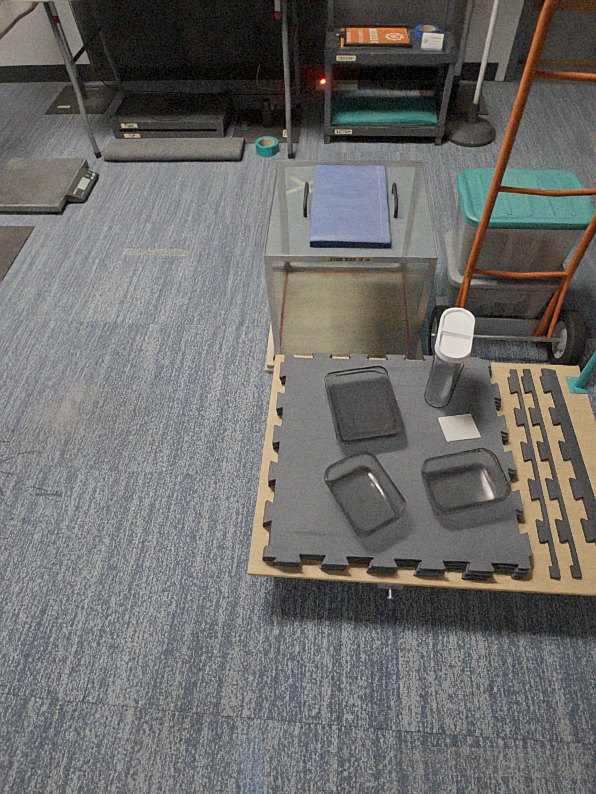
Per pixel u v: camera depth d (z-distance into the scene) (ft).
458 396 4.644
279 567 3.929
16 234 7.334
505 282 5.316
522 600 4.243
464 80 9.743
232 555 4.546
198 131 8.712
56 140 8.907
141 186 7.967
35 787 3.597
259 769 3.630
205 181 7.986
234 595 4.345
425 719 3.776
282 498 4.120
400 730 3.741
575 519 4.071
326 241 4.501
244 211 7.495
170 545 4.616
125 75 10.115
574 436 4.499
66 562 4.551
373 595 4.309
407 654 4.037
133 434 5.316
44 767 3.667
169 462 5.111
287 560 3.828
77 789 3.586
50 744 3.750
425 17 8.302
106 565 4.526
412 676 3.946
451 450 4.325
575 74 3.513
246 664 4.032
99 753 3.711
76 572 4.497
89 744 3.745
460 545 3.851
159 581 4.432
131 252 7.034
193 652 4.094
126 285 6.647
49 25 9.456
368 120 8.286
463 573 3.826
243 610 4.272
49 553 4.604
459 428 4.435
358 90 9.618
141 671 4.024
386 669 3.980
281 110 9.210
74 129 9.112
